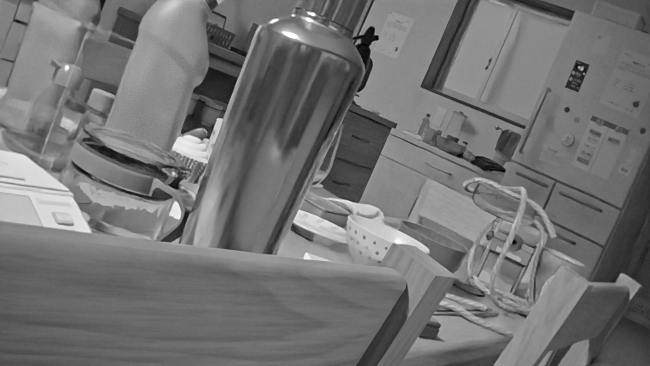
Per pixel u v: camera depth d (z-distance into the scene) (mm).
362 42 2727
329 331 367
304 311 340
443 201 1845
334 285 346
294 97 473
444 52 4697
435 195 1859
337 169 2805
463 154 4267
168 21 732
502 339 905
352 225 900
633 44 3247
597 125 3302
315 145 491
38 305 224
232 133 487
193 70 754
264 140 478
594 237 3243
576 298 689
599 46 3339
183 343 289
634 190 3243
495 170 3874
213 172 495
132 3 2275
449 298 997
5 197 445
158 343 278
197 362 303
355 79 491
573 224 3308
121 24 2222
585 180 3303
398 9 4858
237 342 315
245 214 487
